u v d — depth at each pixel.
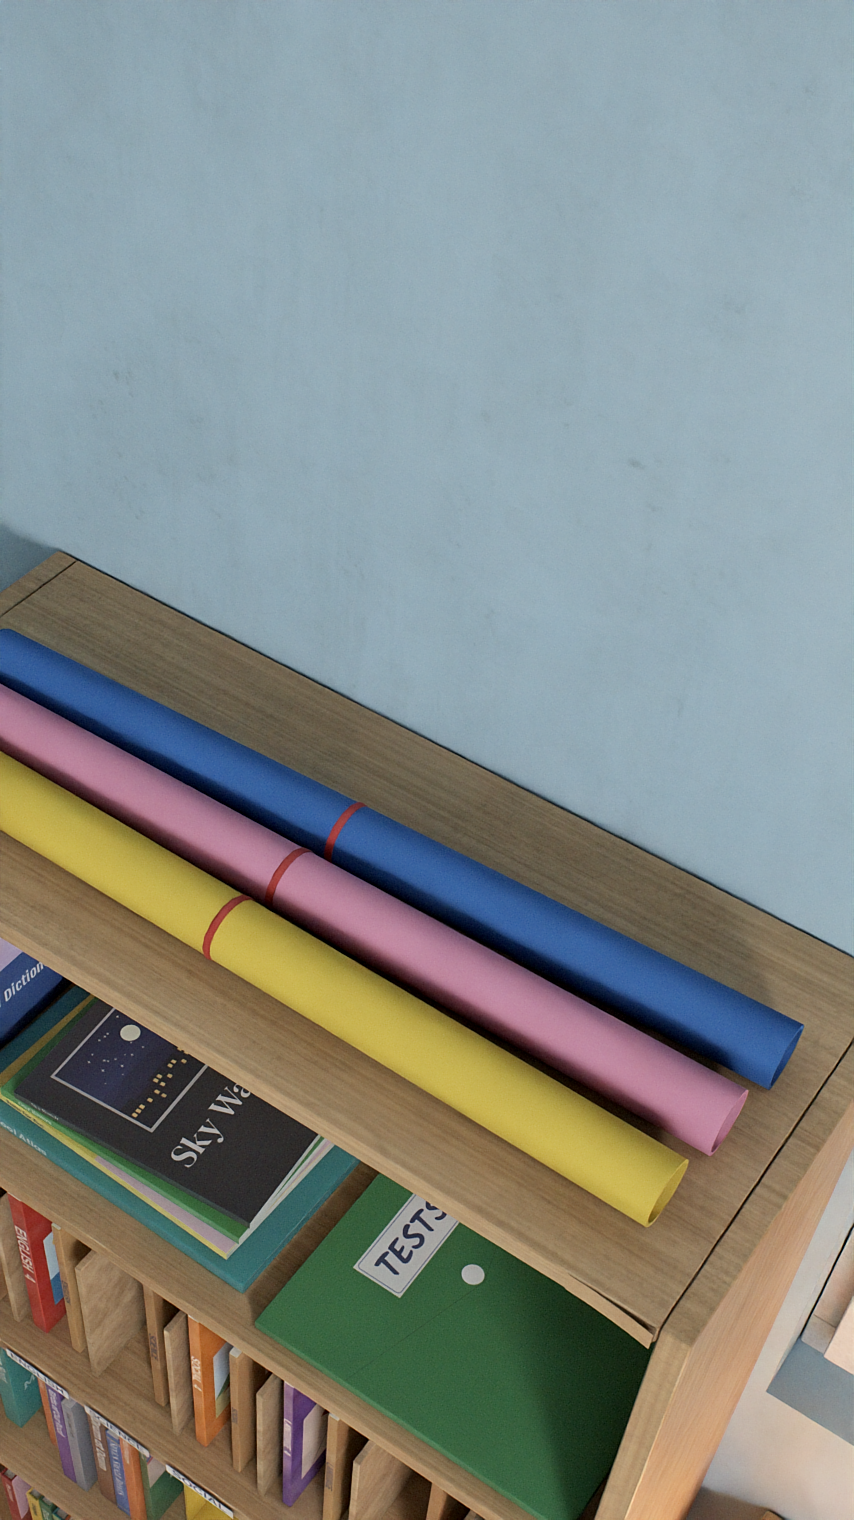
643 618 1.027
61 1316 1.631
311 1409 1.431
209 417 1.135
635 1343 1.283
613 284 0.900
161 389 1.145
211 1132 1.345
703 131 0.822
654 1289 0.942
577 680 1.090
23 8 1.013
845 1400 1.480
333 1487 1.449
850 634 0.950
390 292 0.986
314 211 0.982
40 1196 1.348
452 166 0.912
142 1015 1.049
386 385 1.031
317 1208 1.350
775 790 1.052
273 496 1.146
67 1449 1.805
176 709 1.211
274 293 1.037
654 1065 0.988
